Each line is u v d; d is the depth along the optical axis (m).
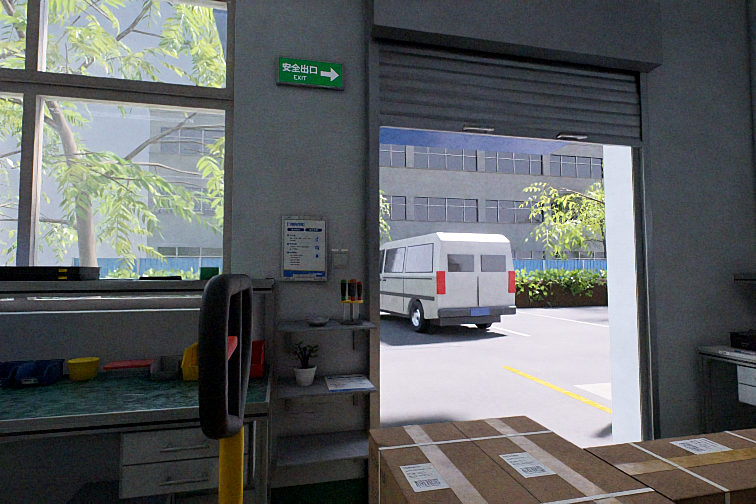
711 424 2.623
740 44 2.974
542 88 2.486
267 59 2.200
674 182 2.773
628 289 2.716
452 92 2.351
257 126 2.169
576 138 2.498
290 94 2.218
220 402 0.414
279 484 2.101
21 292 1.626
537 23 2.355
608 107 2.588
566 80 2.539
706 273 2.794
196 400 1.474
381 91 2.253
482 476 0.904
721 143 2.884
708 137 2.861
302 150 2.216
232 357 0.582
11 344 1.871
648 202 2.606
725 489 0.846
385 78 2.263
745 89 2.962
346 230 2.248
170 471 1.383
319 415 2.164
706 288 2.788
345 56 2.298
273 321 2.136
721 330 2.798
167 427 1.377
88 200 4.503
